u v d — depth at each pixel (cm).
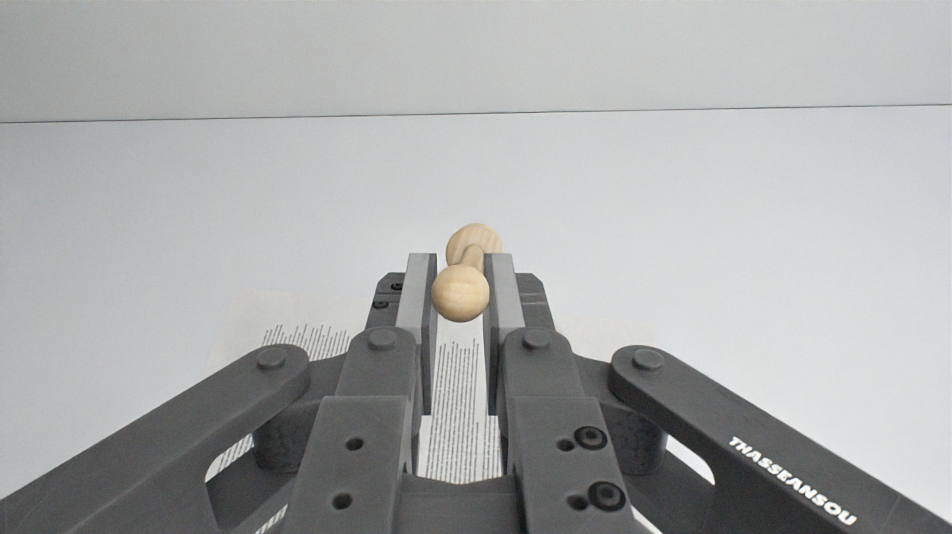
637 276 60.1
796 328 56.5
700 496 9.5
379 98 74.7
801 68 76.8
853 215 67.5
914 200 69.7
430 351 11.3
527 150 73.0
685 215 66.4
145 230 61.6
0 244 59.5
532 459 7.0
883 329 56.8
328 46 68.5
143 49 66.8
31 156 68.6
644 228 64.7
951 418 50.8
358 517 6.2
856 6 70.5
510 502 7.1
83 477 7.3
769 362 53.8
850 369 53.7
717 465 8.0
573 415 7.7
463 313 11.3
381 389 9.0
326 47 68.6
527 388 9.0
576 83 75.5
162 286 56.8
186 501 8.0
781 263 62.1
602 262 61.1
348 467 6.9
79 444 46.2
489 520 6.9
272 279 57.9
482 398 50.2
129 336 52.9
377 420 7.6
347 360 9.7
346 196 66.2
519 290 13.0
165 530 7.8
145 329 53.5
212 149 70.7
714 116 79.5
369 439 7.3
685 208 67.1
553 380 9.2
